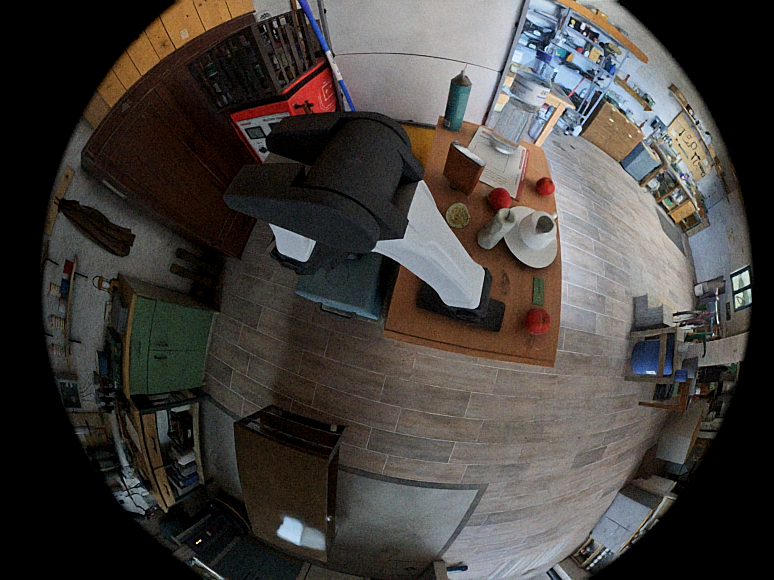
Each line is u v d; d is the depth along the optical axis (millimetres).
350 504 969
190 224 878
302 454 741
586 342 1269
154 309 707
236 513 677
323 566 612
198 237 997
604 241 1517
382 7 304
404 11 318
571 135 1983
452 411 1191
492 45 385
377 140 112
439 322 428
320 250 407
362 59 562
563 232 1530
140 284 736
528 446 1075
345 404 1210
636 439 859
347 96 715
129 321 497
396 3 283
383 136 114
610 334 1270
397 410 1200
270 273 1448
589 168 1810
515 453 1068
